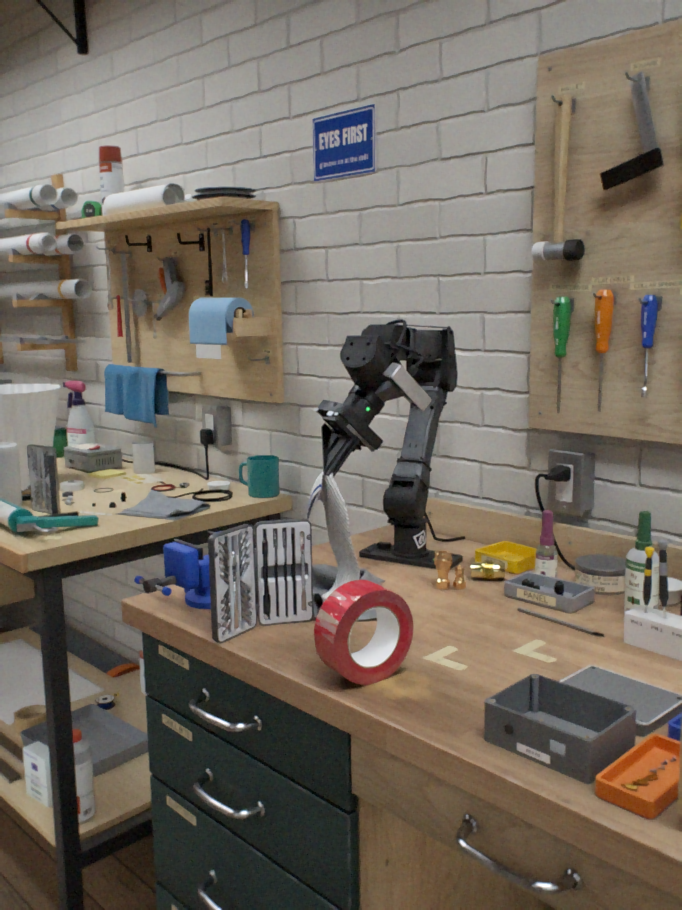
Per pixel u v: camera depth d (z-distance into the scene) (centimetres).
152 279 252.1
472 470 178.5
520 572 153.8
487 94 164.0
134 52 246.3
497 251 167.0
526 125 158.9
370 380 137.6
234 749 129.4
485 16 162.2
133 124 251.6
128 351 262.5
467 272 172.7
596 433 153.0
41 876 215.6
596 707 96.9
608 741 89.5
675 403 142.0
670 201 138.3
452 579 151.3
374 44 182.4
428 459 162.0
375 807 115.0
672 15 137.9
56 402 237.1
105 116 261.9
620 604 137.9
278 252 212.4
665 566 118.0
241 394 228.7
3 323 334.7
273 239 211.1
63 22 271.8
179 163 238.0
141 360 262.5
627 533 155.1
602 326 145.5
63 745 185.2
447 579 146.4
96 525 192.9
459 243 173.2
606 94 143.6
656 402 144.3
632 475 152.9
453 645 122.7
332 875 116.1
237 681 126.4
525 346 165.2
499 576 149.3
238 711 127.3
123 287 259.6
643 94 136.7
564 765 89.3
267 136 210.5
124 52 249.9
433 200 176.5
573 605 134.1
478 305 171.9
